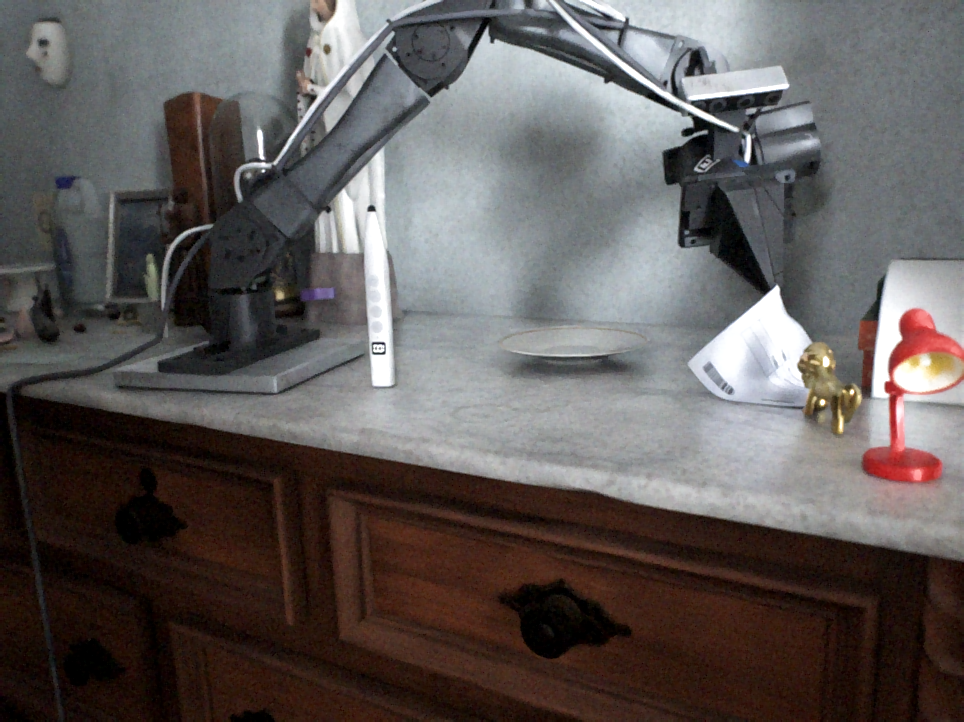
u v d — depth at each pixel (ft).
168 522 2.711
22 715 3.599
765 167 2.338
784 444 1.790
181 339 3.423
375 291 2.384
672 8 3.137
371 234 2.352
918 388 1.492
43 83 5.266
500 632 2.078
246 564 2.558
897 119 2.822
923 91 2.766
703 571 1.677
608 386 2.358
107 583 3.016
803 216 3.043
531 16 2.354
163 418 2.402
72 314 4.319
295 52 4.139
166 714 2.987
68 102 5.172
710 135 2.438
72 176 4.811
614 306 3.512
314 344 2.877
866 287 2.980
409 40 2.431
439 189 3.855
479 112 3.662
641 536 1.819
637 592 1.846
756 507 1.515
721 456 1.729
